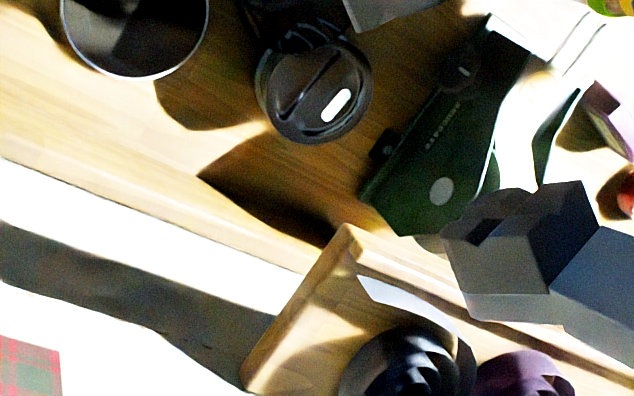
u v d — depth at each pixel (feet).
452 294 1.309
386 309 1.330
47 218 1.580
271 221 2.155
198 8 1.853
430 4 0.321
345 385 1.360
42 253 1.456
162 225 1.881
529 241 0.346
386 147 2.224
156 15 1.827
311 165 2.221
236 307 1.738
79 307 1.243
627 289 0.347
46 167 1.711
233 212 2.038
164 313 1.530
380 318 1.336
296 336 1.291
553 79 2.085
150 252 1.721
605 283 0.351
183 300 1.621
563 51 2.321
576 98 2.122
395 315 1.345
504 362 1.478
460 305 1.332
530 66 2.038
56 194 1.694
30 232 1.495
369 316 1.325
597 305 0.339
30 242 1.464
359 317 1.318
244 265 1.966
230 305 1.729
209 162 2.105
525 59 2.002
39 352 1.089
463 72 2.044
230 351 1.555
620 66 2.425
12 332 1.096
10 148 1.662
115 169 1.819
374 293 1.226
